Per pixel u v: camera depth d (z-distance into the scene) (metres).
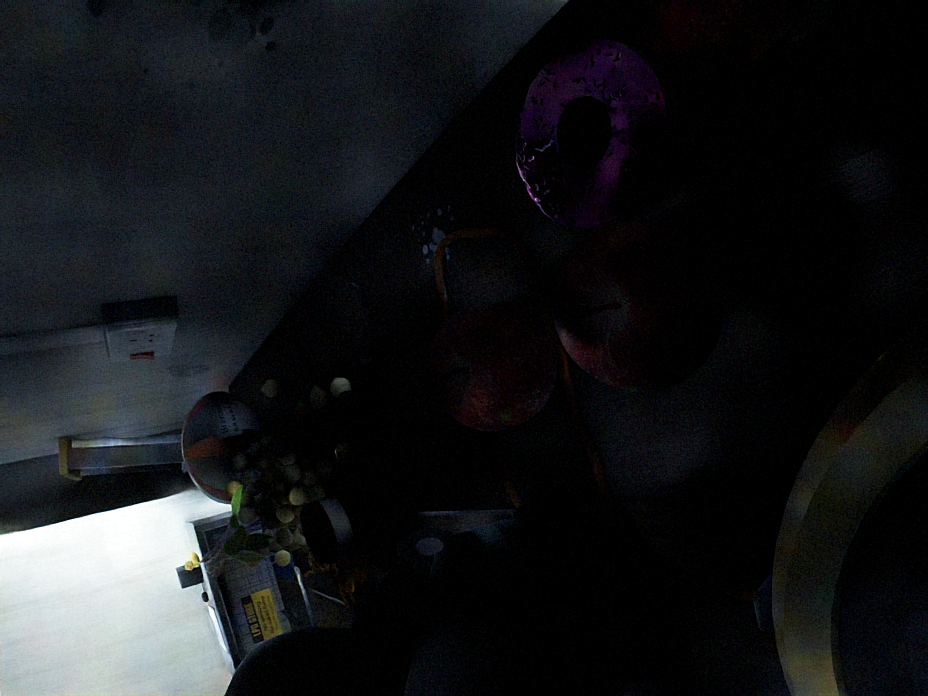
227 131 0.329
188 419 0.911
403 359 0.515
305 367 0.733
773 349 0.224
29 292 0.440
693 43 0.178
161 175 0.350
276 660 0.063
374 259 0.525
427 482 0.501
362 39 0.284
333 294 0.619
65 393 0.834
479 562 0.052
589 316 0.222
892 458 0.130
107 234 0.399
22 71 0.213
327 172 0.426
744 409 0.240
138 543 2.311
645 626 0.106
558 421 0.348
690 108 0.239
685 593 0.277
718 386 0.250
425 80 0.341
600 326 0.233
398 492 0.542
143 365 0.822
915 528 0.124
